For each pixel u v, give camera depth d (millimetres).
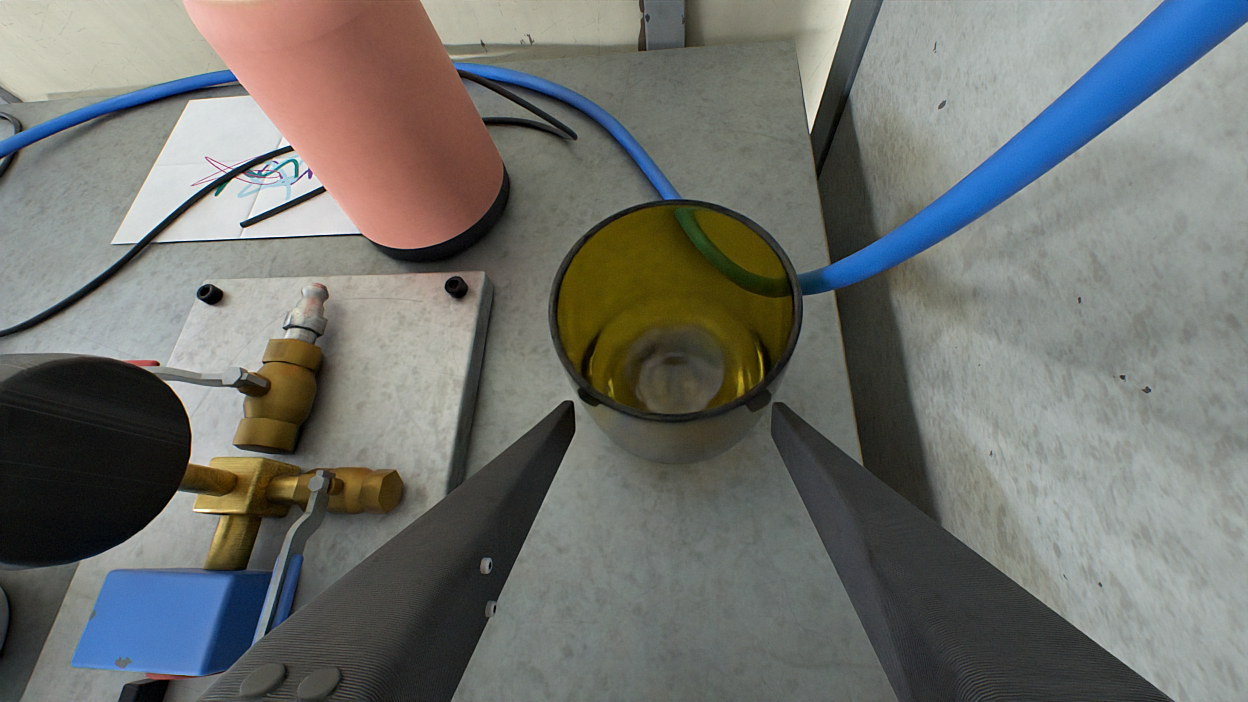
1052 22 143
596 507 205
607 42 374
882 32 259
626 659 182
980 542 180
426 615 67
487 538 88
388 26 176
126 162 329
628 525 201
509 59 389
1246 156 95
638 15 354
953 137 194
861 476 104
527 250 263
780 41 307
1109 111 66
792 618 181
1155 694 52
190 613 160
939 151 205
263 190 302
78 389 134
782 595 185
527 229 268
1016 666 56
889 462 257
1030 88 152
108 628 160
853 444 204
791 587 185
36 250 304
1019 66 157
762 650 178
